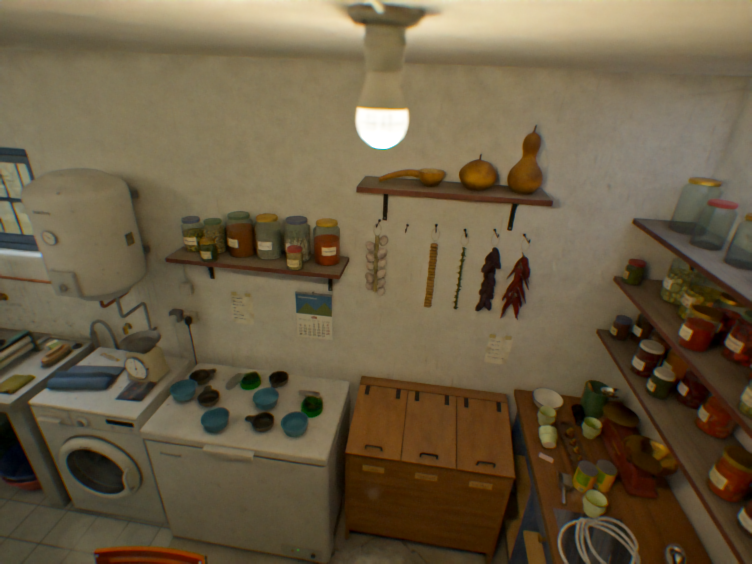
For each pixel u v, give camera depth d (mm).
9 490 2543
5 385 2165
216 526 2187
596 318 2012
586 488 1677
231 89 1794
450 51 955
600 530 1548
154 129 1923
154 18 586
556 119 1661
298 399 2160
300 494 1968
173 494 2118
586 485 1670
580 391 2209
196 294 2302
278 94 1775
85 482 2257
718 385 1207
